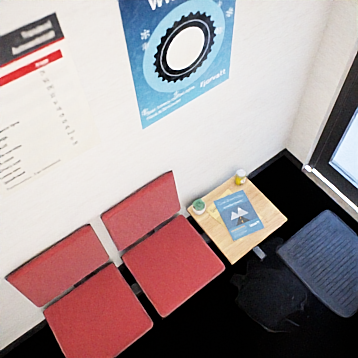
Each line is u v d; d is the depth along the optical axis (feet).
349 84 7.378
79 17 3.657
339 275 8.400
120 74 4.499
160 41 4.535
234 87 6.318
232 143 7.746
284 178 9.779
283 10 5.704
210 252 7.229
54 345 7.770
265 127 8.248
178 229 7.491
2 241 5.231
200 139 6.792
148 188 6.474
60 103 4.218
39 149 4.490
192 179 7.712
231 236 7.481
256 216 7.698
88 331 6.517
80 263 6.479
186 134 6.372
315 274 8.422
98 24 3.843
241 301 8.164
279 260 8.629
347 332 7.794
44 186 5.004
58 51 3.757
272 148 9.397
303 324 7.893
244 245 7.409
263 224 7.637
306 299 8.160
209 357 7.597
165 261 7.150
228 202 7.880
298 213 9.245
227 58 5.625
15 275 5.714
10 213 4.944
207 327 7.897
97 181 5.680
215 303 8.152
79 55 3.953
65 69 3.953
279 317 7.975
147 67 4.695
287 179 9.762
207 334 7.825
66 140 4.671
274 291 8.263
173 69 5.028
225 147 7.667
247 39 5.628
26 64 3.634
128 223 6.653
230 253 7.328
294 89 7.859
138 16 4.081
